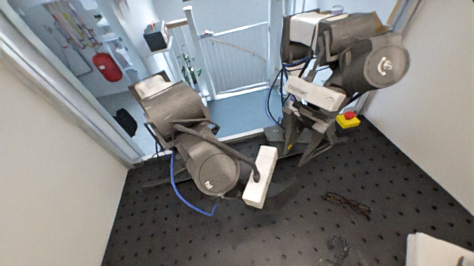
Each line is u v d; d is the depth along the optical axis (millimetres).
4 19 658
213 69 3173
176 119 235
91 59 2802
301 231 587
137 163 864
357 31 296
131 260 620
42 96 561
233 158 211
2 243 409
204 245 609
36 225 476
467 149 523
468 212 554
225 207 682
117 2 1448
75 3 2324
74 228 566
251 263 565
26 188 473
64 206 551
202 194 734
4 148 450
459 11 472
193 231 645
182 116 237
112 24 1432
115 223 717
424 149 631
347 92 317
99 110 986
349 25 296
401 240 534
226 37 2818
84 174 641
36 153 512
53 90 562
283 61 557
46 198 510
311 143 335
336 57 309
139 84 384
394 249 523
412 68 610
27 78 524
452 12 487
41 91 552
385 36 240
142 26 1880
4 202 427
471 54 470
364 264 512
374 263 510
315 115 308
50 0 2041
